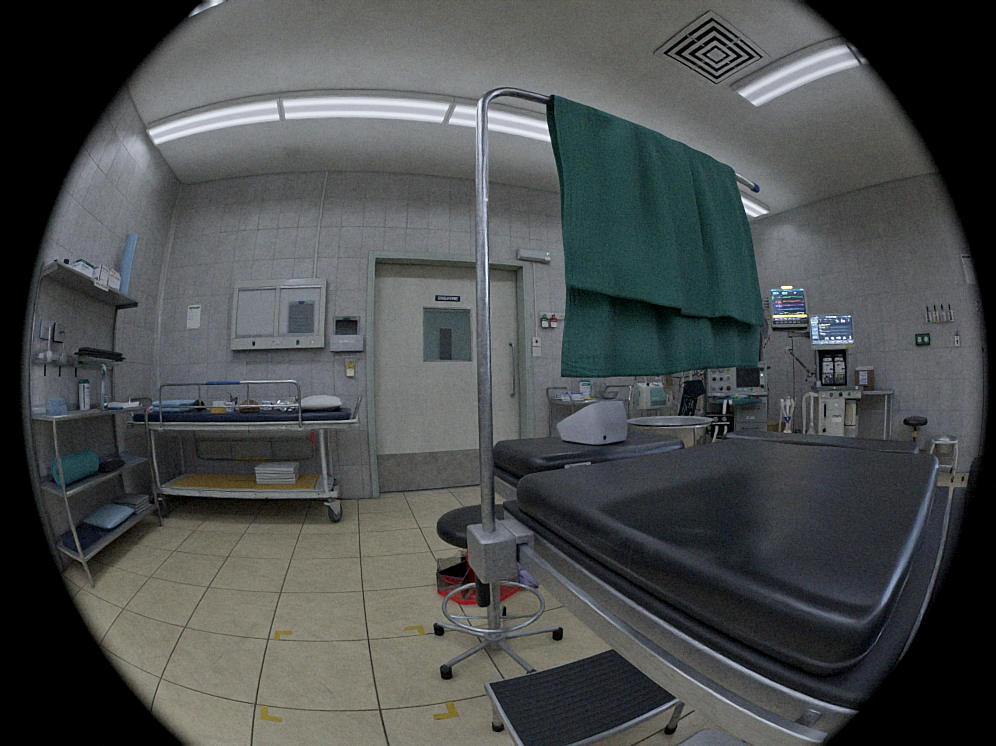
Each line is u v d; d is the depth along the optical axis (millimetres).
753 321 613
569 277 467
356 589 1616
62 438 981
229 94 1586
